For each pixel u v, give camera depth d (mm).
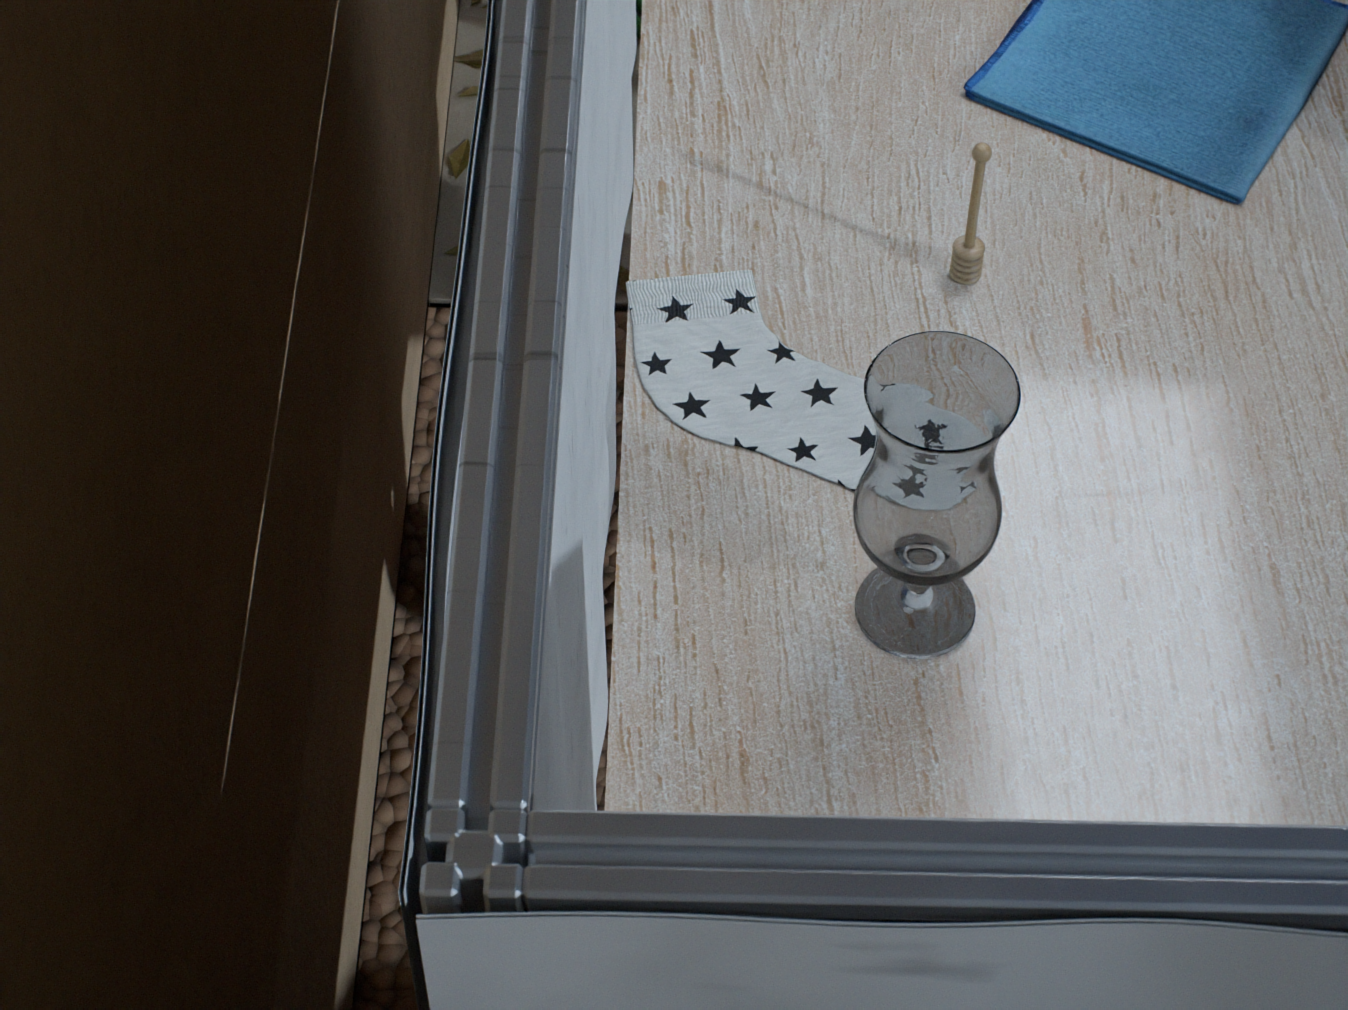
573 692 1175
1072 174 1710
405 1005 2220
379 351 2308
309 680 1938
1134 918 508
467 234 622
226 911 1619
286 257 1800
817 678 1472
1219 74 1757
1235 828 520
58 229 1176
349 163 2099
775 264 1661
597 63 1254
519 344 601
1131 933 511
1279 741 1449
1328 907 510
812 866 519
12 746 1114
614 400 1537
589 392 1209
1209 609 1503
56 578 1184
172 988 1459
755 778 1432
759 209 1689
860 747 1445
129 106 1313
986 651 1484
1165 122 1729
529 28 659
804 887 511
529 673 541
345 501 2111
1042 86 1749
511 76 647
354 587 2174
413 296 2560
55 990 1195
